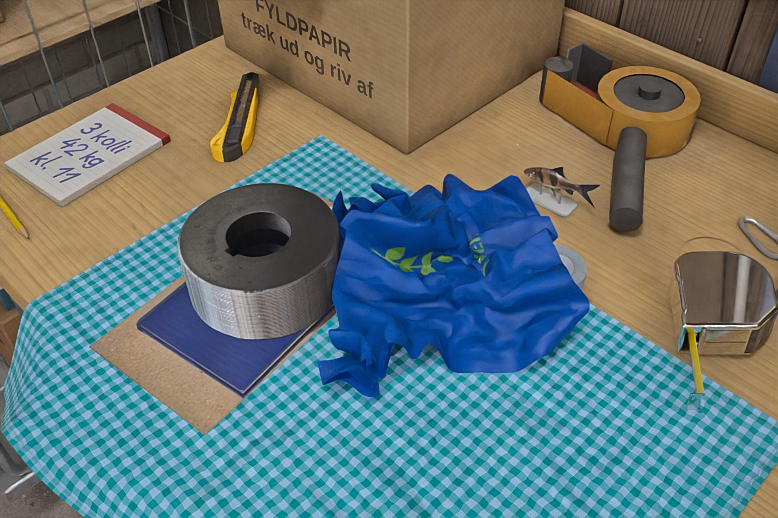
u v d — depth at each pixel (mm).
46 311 746
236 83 1018
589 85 995
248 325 690
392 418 661
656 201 850
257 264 683
